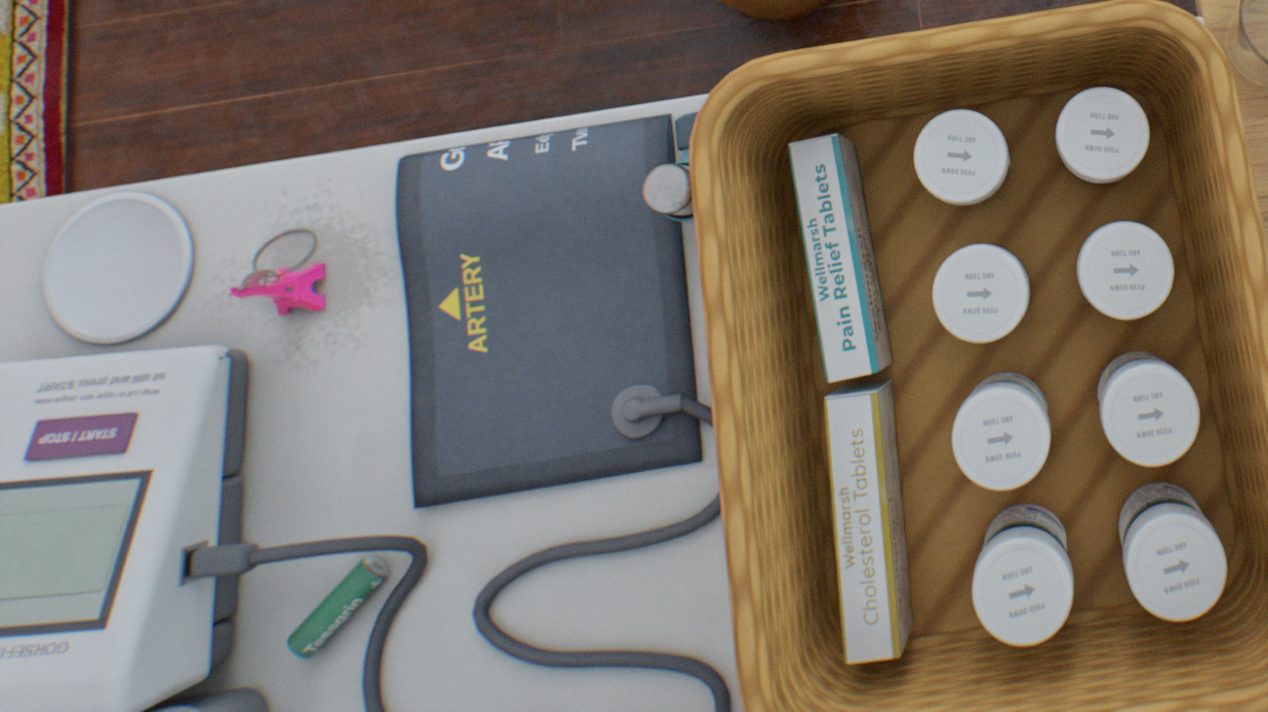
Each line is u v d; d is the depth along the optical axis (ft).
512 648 1.785
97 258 1.947
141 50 4.838
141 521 1.681
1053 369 1.844
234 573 1.703
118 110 4.787
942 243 1.892
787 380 1.760
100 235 1.955
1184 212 1.873
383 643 1.804
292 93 4.778
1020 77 1.854
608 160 1.925
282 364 1.909
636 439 1.852
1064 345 1.852
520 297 1.902
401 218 1.916
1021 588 1.549
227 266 1.946
